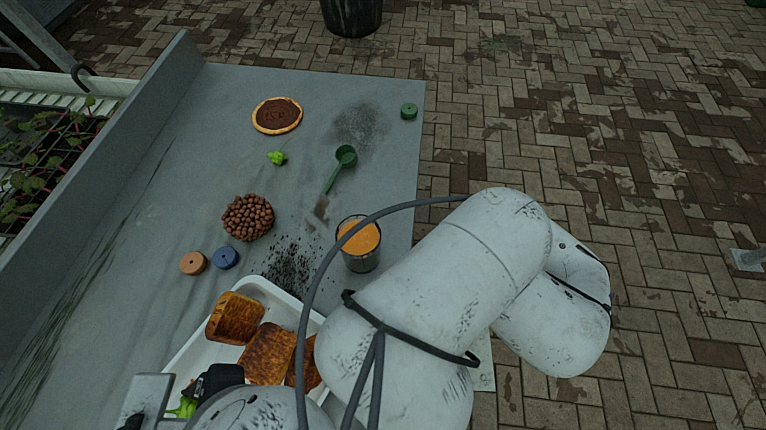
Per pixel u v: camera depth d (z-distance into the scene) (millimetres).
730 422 1190
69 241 599
